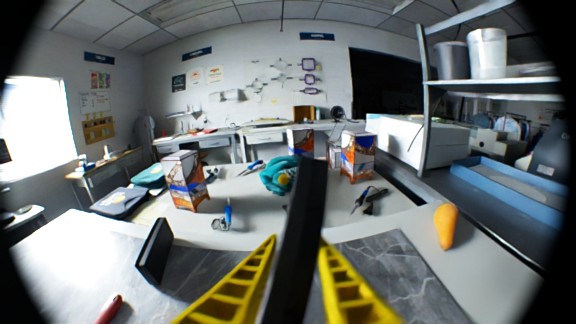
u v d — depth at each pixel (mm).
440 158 546
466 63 261
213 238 350
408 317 124
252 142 2207
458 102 7466
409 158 632
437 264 188
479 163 520
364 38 2371
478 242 179
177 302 175
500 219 193
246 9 1783
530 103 1750
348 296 53
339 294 54
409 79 6915
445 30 1465
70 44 717
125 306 131
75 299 96
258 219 547
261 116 2805
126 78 1929
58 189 786
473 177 380
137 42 1663
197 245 323
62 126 895
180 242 325
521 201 175
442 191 406
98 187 1432
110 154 1454
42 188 599
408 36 2222
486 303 79
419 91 8857
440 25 268
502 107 2665
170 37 2002
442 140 520
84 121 1180
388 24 1983
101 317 90
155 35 1726
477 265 138
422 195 514
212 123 2803
